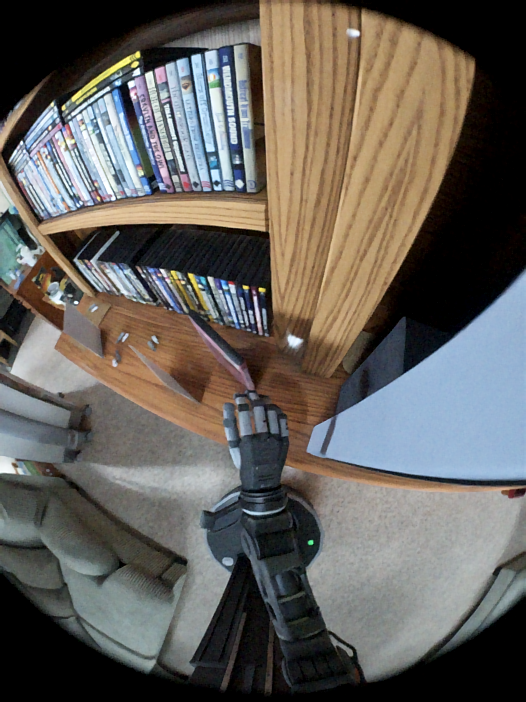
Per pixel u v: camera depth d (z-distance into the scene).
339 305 0.266
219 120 0.136
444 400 0.071
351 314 0.273
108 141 0.149
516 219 0.210
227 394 0.498
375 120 0.077
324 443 0.286
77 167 0.183
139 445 1.096
